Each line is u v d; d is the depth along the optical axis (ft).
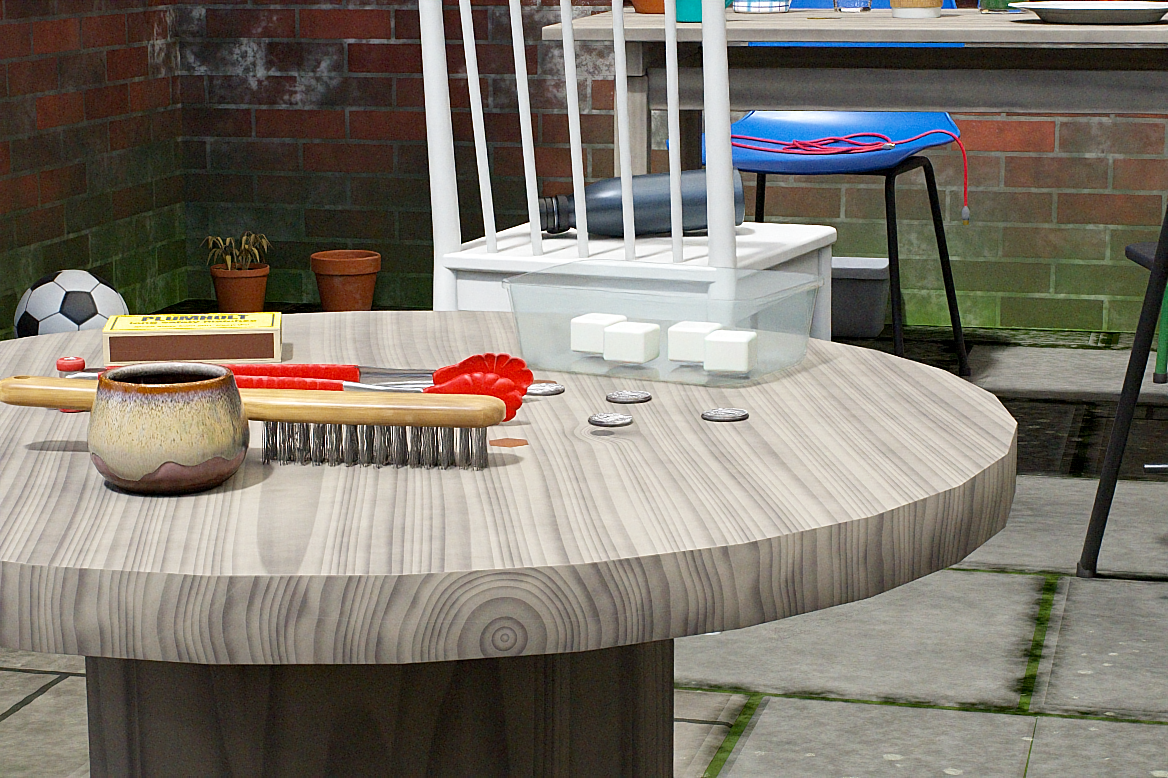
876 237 17.446
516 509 3.833
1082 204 17.055
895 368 5.005
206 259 18.719
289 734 4.172
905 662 9.631
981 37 11.116
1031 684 9.386
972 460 4.162
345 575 3.459
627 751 4.415
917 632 10.032
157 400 3.877
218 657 3.482
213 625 3.474
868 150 14.528
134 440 3.877
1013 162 17.117
